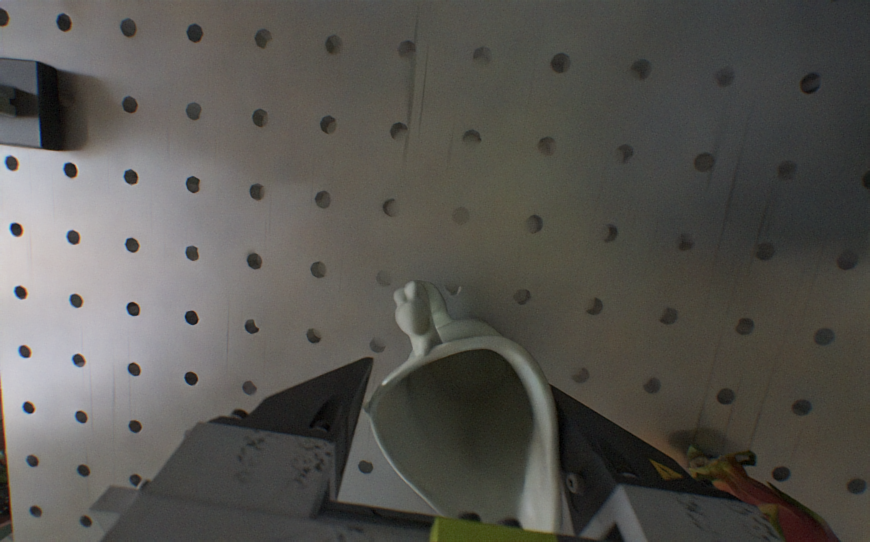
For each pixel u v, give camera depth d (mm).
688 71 198
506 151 213
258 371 251
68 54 230
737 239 208
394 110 216
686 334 219
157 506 75
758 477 228
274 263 238
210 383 257
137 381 262
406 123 216
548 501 135
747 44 193
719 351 219
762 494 195
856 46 189
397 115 216
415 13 207
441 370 232
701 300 215
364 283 234
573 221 216
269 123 224
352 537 75
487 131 213
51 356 266
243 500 79
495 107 210
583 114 206
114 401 267
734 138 201
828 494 226
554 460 132
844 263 210
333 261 234
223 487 81
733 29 193
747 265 210
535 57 204
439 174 219
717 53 195
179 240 242
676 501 93
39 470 283
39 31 230
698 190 206
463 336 150
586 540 95
